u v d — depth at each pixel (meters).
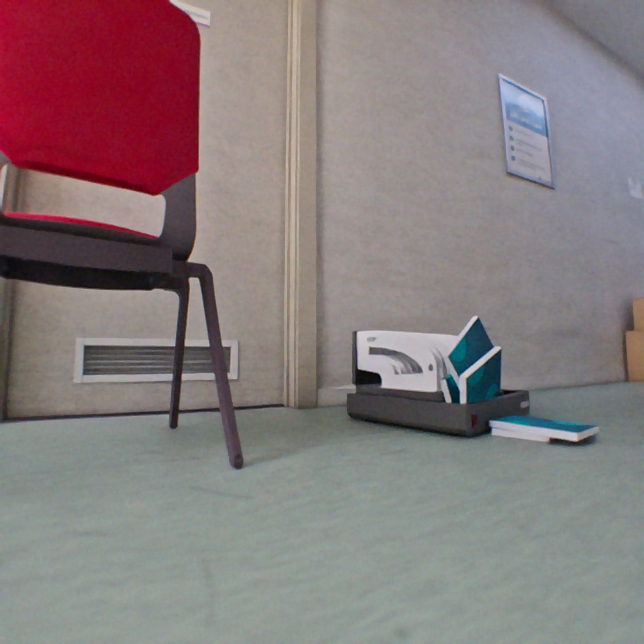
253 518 0.429
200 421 1.054
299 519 0.427
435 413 0.878
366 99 1.575
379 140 1.584
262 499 0.488
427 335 1.106
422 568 0.323
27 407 1.030
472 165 1.833
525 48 2.171
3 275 0.704
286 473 0.597
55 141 0.551
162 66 0.631
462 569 0.320
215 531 0.395
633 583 0.283
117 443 0.780
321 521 0.422
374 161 1.561
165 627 0.247
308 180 1.395
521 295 1.905
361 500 0.484
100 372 1.126
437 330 1.627
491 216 1.858
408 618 0.259
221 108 1.369
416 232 1.626
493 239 1.848
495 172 1.908
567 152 2.250
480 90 1.926
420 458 0.678
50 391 1.060
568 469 0.590
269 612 0.266
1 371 0.987
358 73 1.570
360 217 1.502
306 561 0.338
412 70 1.716
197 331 1.262
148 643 0.231
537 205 2.045
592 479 0.537
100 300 1.141
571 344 2.068
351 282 1.455
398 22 1.710
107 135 0.589
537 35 2.253
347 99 1.531
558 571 0.309
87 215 1.144
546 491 0.498
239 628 0.249
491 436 0.846
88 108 0.569
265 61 1.468
